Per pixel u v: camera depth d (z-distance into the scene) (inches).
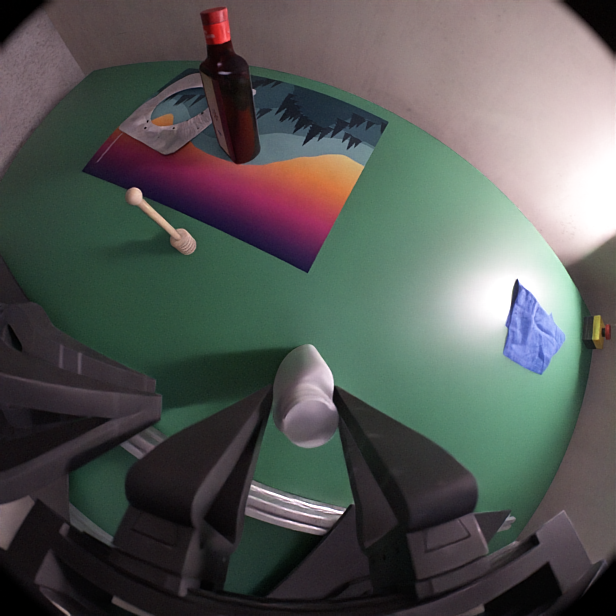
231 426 2.51
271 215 8.96
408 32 6.00
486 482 8.69
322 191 9.32
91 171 8.28
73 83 11.06
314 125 9.78
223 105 5.51
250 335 8.40
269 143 9.38
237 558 6.93
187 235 7.55
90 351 2.57
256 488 7.25
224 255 8.61
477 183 10.69
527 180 10.49
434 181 10.18
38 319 1.97
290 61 11.25
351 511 6.59
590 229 8.34
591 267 10.50
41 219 7.60
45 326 2.10
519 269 10.36
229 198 8.87
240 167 9.08
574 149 5.34
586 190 6.58
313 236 9.03
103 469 6.79
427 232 9.69
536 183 10.04
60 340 2.16
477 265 9.87
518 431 9.26
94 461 6.76
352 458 2.91
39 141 7.85
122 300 7.95
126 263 8.12
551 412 9.80
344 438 3.32
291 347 8.50
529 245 10.80
